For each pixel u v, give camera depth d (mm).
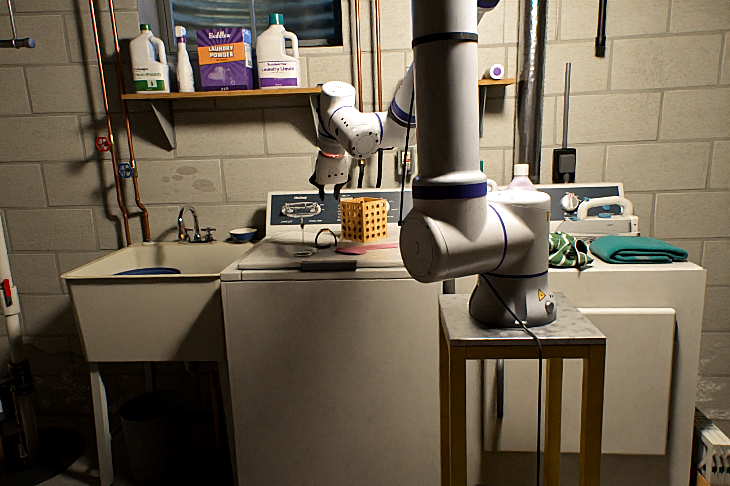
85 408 2756
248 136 2411
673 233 2358
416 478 1817
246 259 1776
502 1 2219
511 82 2079
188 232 2524
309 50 2314
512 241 1181
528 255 1212
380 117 1549
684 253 1627
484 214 1150
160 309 1968
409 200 2243
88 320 2000
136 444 2150
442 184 1108
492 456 1735
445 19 1066
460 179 1105
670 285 1580
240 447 1843
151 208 2513
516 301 1233
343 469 1831
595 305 1608
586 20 2209
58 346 2696
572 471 1725
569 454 1713
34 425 2473
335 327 1728
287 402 1796
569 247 1625
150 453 2157
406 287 1683
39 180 2526
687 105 2249
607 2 2191
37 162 2510
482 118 2233
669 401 1621
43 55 2406
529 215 1194
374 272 1680
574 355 1174
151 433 2136
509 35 2242
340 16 2465
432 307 1690
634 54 2223
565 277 1598
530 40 2137
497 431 1679
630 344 1590
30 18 2377
